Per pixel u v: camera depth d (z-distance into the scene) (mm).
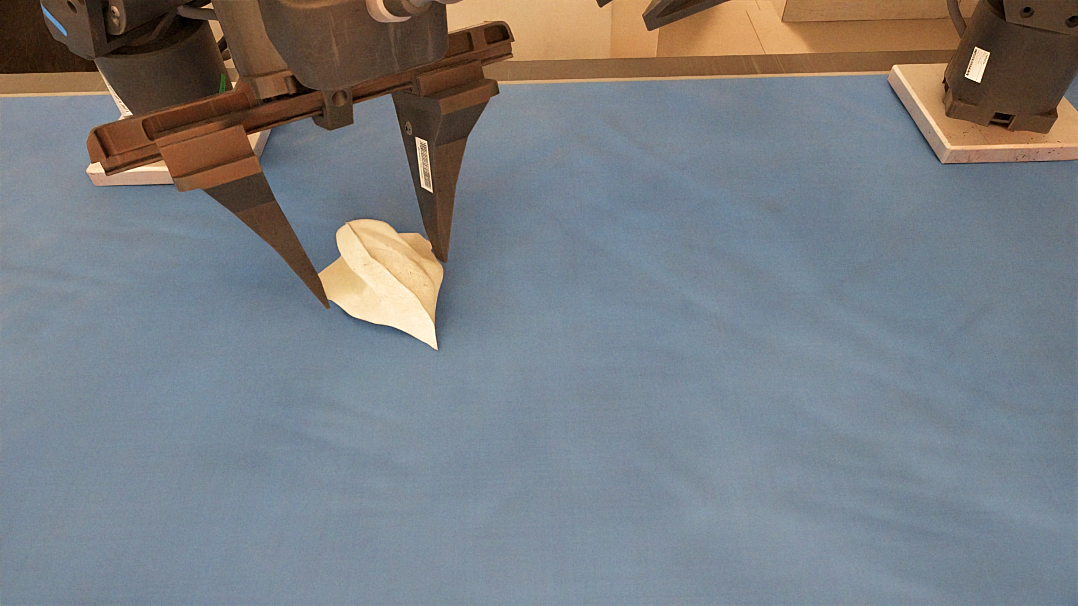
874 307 332
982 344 317
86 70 1001
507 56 317
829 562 253
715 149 415
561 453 284
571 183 396
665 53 2220
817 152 411
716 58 488
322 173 406
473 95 287
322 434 291
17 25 869
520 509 268
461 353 318
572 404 299
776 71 476
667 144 419
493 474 278
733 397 300
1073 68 376
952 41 2240
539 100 452
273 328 330
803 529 261
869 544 257
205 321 333
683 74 475
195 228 376
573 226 373
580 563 254
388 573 253
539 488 274
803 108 441
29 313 338
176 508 271
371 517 267
